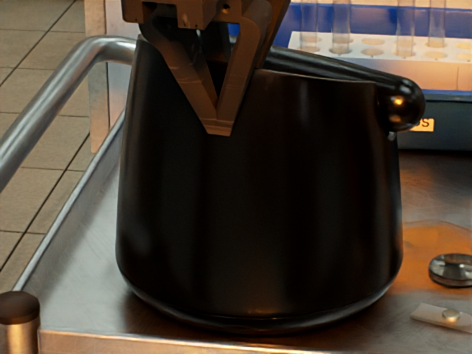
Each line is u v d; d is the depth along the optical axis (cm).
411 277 73.9
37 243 266.6
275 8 61.7
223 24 63.6
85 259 76.2
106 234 79.0
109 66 127.9
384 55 94.9
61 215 77.1
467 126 87.8
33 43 374.2
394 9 102.2
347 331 69.0
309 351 64.0
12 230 271.8
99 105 130.0
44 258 73.4
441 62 93.8
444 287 72.9
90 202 82.4
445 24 102.1
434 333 68.7
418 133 88.4
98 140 131.5
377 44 98.5
